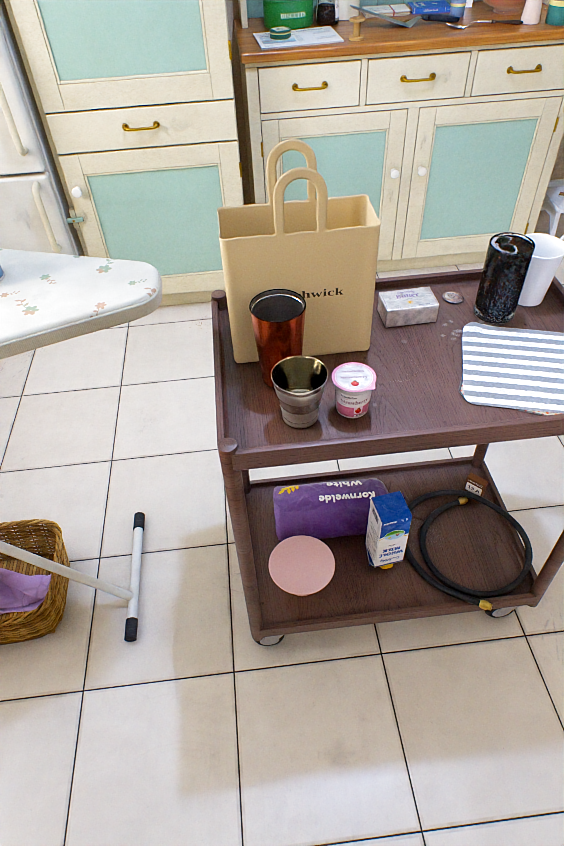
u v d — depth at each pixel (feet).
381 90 6.488
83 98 5.918
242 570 3.622
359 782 3.979
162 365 7.116
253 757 4.111
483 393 3.132
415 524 4.907
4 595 4.919
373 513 4.192
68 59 5.684
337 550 4.764
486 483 4.856
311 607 4.432
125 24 5.530
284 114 6.570
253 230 3.170
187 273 7.494
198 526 5.473
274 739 4.185
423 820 3.815
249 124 6.609
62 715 4.357
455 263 8.385
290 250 2.908
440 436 2.886
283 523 4.605
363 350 3.426
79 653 4.678
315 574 4.359
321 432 2.993
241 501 3.108
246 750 4.143
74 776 4.075
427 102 6.642
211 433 6.295
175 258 7.335
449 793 3.914
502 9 6.886
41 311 2.876
